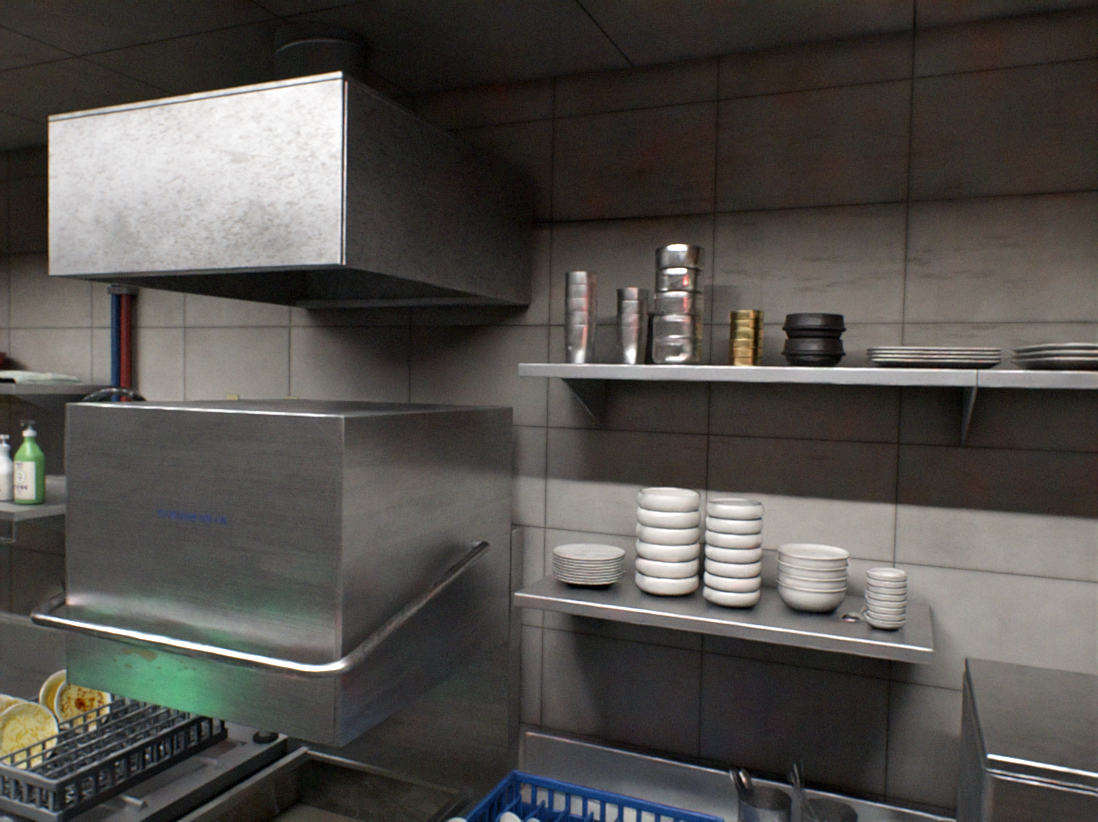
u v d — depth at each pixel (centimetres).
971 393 145.8
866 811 174.9
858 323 174.9
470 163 174.2
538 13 165.5
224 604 150.3
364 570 145.6
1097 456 158.7
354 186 138.4
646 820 191.9
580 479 200.7
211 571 151.3
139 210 152.7
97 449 162.0
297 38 172.5
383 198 146.1
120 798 194.1
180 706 155.3
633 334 178.7
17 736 205.7
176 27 176.0
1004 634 165.8
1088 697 133.4
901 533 172.8
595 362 198.3
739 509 161.8
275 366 236.5
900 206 171.0
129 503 159.0
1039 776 109.5
